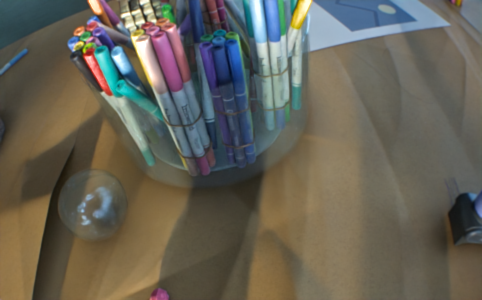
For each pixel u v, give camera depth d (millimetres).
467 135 359
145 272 368
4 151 542
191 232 380
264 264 344
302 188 377
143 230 395
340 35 503
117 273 375
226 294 338
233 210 383
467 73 412
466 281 277
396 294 295
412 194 341
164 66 261
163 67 262
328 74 460
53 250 410
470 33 463
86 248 400
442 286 284
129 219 407
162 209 403
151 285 359
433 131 374
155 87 282
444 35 468
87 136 499
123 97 303
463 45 447
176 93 287
